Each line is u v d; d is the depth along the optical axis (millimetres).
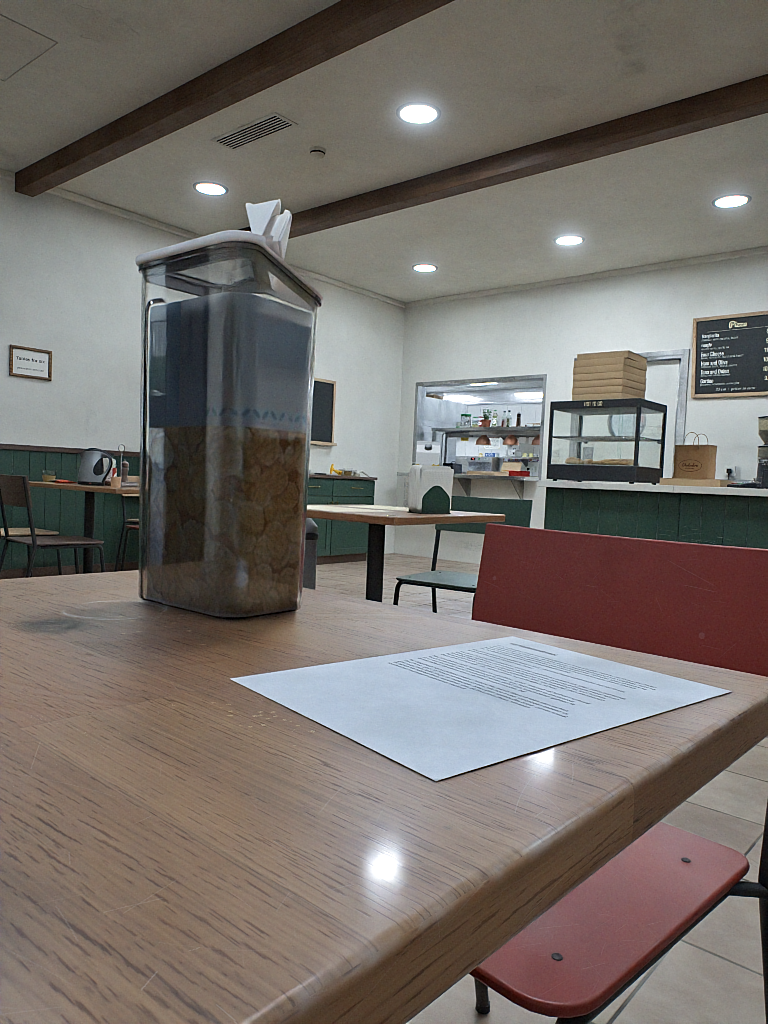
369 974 183
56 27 3509
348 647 510
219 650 486
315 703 379
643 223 5724
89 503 4926
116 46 3641
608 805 281
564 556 1074
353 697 392
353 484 7517
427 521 2456
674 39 3390
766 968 842
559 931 693
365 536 7717
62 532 5737
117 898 202
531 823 257
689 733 360
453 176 4839
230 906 200
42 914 194
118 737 322
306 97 4041
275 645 507
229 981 171
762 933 838
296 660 468
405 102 4047
